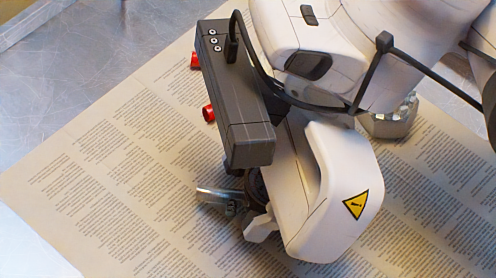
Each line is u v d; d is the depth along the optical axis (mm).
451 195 899
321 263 786
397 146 928
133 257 853
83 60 974
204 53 799
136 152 914
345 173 755
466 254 865
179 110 943
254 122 749
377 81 753
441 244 870
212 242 863
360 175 763
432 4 717
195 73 969
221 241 864
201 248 860
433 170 914
